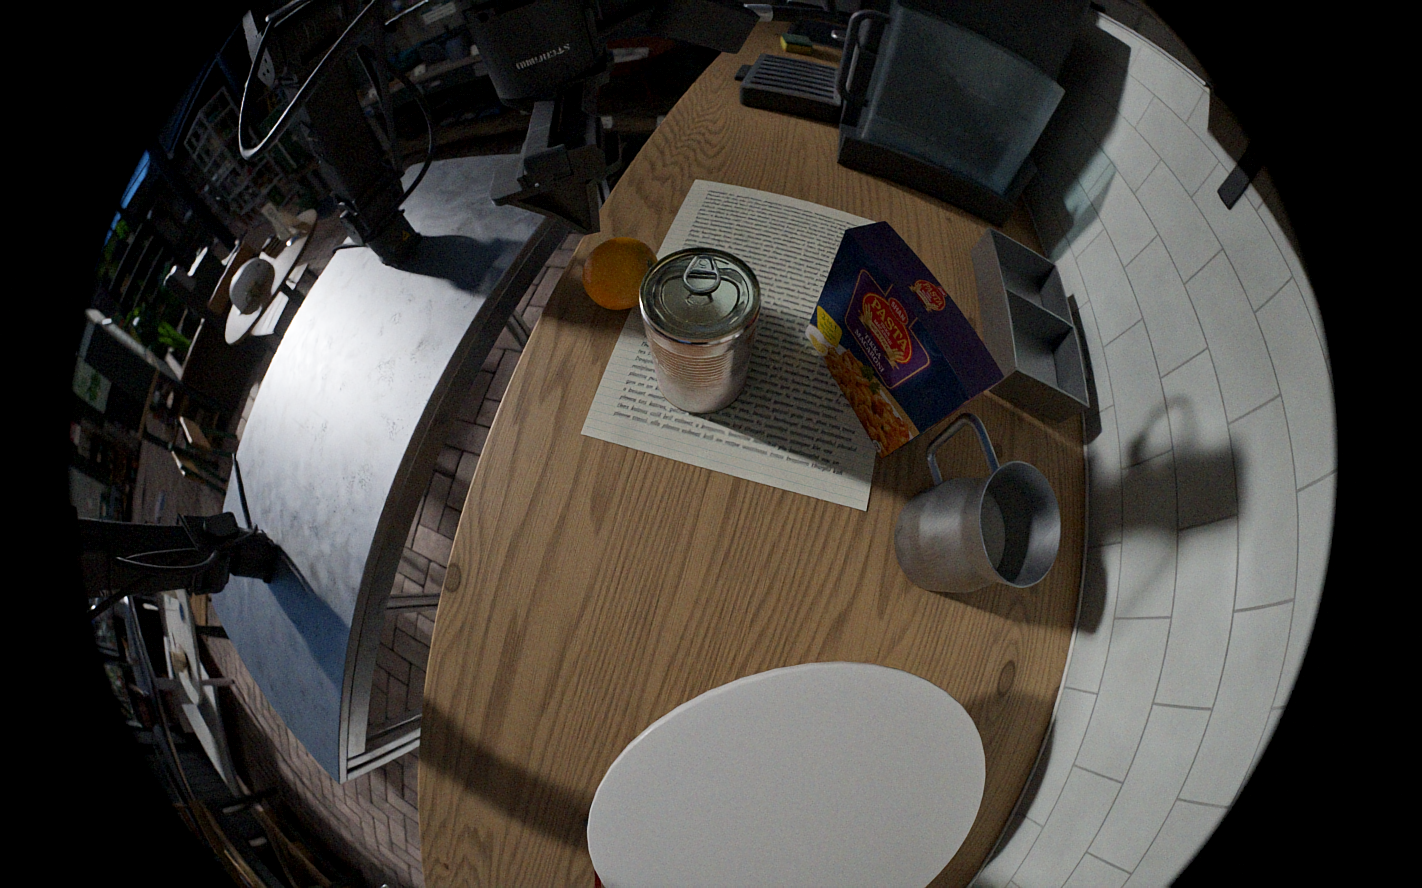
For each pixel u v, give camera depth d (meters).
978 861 0.187
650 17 0.098
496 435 0.317
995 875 0.156
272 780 0.709
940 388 0.205
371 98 1.077
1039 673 0.251
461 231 0.383
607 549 0.292
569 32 0.094
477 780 0.233
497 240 0.373
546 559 0.290
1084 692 0.208
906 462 0.309
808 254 0.366
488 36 0.081
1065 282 0.351
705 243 0.370
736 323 0.220
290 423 0.319
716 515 0.299
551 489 0.305
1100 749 0.150
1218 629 0.076
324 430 0.315
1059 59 0.152
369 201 0.265
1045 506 0.196
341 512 0.291
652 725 0.186
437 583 1.150
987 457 0.207
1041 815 0.166
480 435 1.292
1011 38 0.172
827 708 0.184
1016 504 0.225
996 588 0.277
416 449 0.322
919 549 0.248
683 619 0.278
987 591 0.277
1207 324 0.118
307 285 1.610
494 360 1.372
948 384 0.197
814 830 0.160
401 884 0.671
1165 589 0.154
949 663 0.262
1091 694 0.198
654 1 0.091
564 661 0.269
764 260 0.363
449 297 0.353
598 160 0.129
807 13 0.104
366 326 0.350
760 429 0.316
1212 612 0.089
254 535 0.244
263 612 0.253
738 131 0.437
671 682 0.265
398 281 0.366
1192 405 0.149
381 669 1.047
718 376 0.259
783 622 0.277
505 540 0.294
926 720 0.178
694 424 0.317
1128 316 0.237
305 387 0.332
